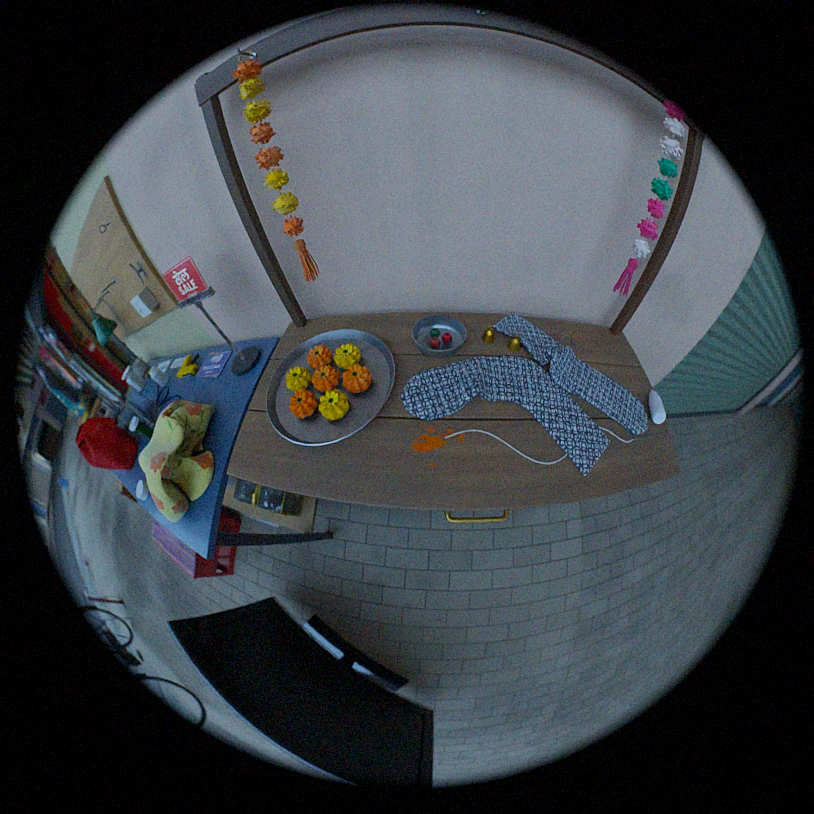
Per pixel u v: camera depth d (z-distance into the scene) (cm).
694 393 71.7
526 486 27.1
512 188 24.7
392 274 42.9
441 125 17.1
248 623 42.4
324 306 50.8
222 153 12.9
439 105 13.9
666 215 15.4
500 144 18.4
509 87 8.8
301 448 32.8
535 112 11.6
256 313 51.9
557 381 33.9
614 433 28.9
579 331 42.0
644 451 26.0
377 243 36.8
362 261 40.3
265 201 26.6
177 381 53.3
